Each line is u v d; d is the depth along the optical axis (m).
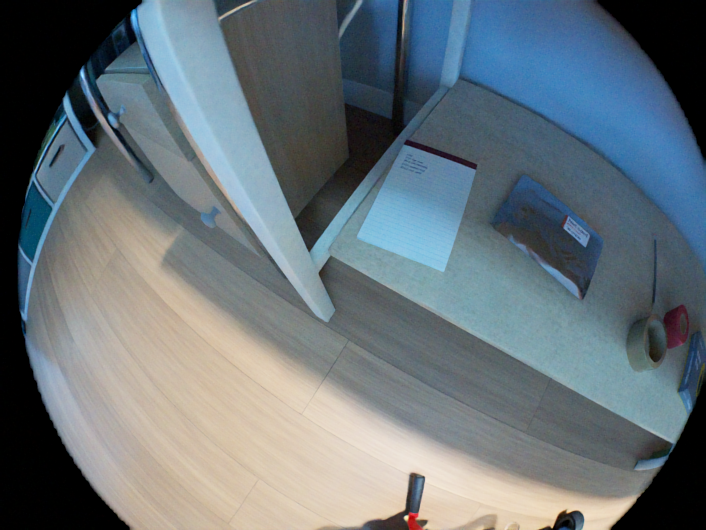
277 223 0.278
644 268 0.414
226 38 0.251
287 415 0.584
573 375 0.358
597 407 0.559
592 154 0.510
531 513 0.471
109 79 0.233
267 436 0.565
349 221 0.445
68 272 0.704
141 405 0.570
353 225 0.442
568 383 0.354
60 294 0.672
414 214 0.440
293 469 0.540
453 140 0.503
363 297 0.674
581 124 0.516
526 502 0.487
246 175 0.204
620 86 0.353
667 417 0.296
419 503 0.479
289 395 0.599
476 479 0.524
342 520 0.495
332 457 0.552
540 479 0.508
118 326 0.643
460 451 0.551
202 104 0.133
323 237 0.454
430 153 0.482
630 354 0.351
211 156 0.183
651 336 0.359
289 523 0.487
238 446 0.553
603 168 0.497
